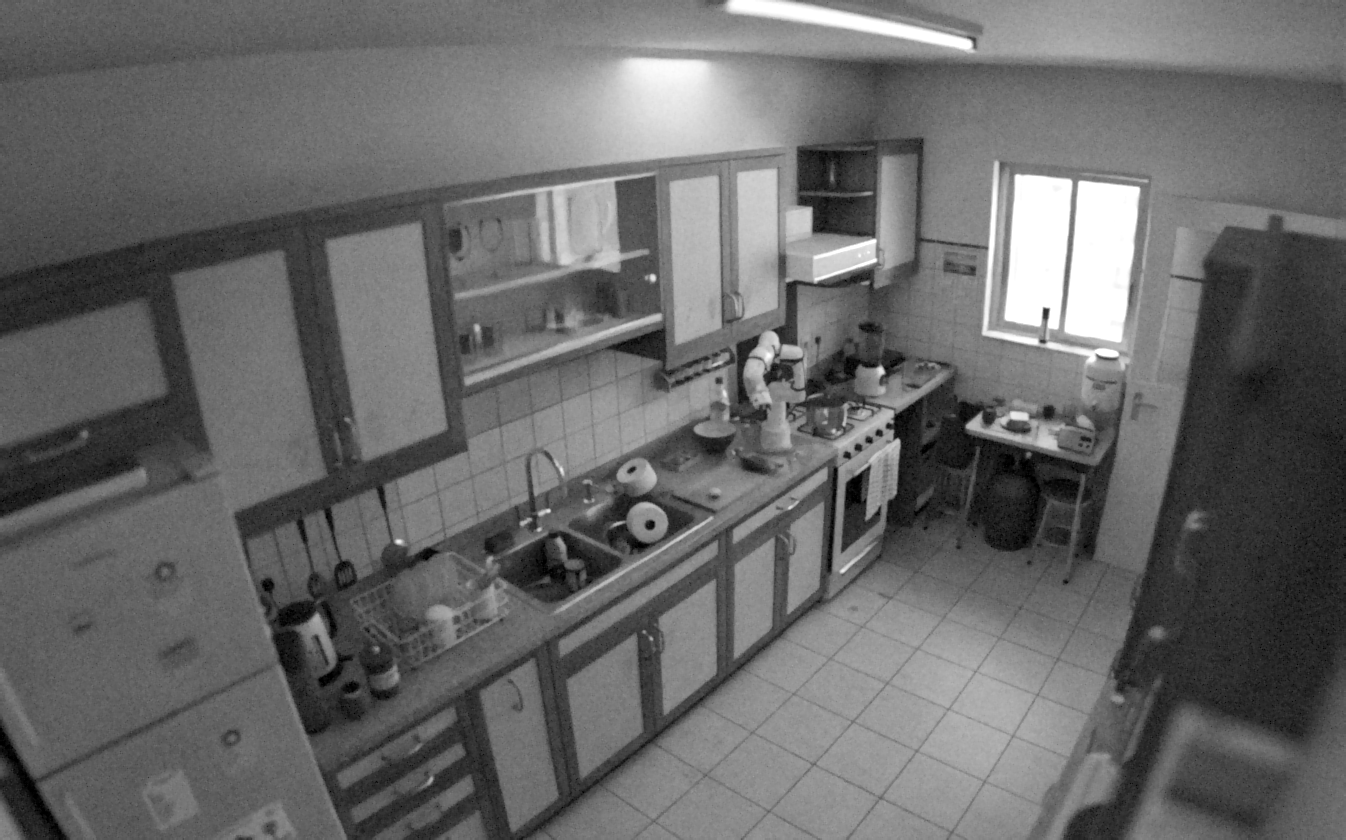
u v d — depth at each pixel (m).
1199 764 0.627
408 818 2.113
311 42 1.805
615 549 2.812
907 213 4.251
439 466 2.680
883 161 3.922
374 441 2.110
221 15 1.217
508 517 2.943
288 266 1.811
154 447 1.606
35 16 0.898
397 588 2.346
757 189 3.163
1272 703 0.568
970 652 3.469
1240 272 1.512
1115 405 3.755
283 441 1.901
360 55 2.112
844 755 2.944
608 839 2.612
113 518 1.319
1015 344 4.234
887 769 2.854
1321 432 0.497
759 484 3.197
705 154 2.861
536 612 2.447
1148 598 1.874
